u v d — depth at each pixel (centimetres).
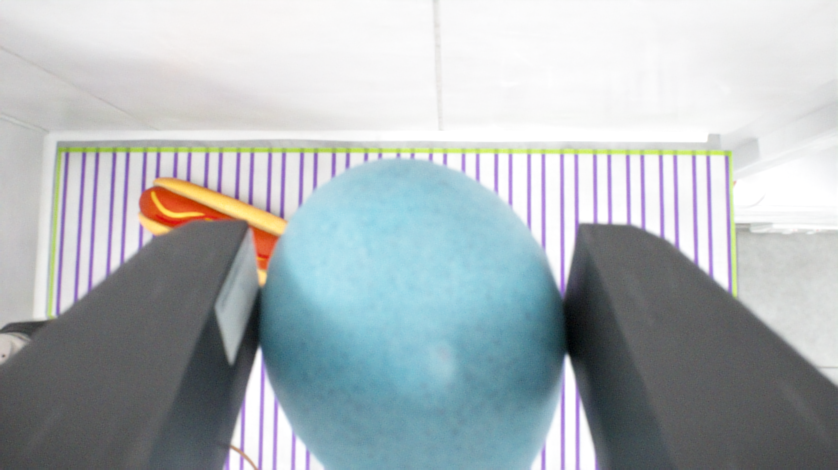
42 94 33.6
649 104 34.2
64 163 42.3
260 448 40.2
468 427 8.9
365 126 40.1
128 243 41.7
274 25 24.2
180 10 22.9
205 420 8.2
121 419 6.8
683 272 9.3
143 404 7.0
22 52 27.3
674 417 7.0
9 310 38.8
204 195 38.7
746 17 22.8
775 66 27.9
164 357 7.6
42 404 7.0
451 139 41.5
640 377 7.5
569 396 39.8
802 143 39.5
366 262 8.7
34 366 7.5
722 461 6.5
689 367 7.7
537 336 9.4
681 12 22.5
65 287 41.6
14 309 39.2
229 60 28.2
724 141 46.3
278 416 40.4
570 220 40.7
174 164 42.0
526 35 24.9
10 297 38.9
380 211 9.1
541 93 32.6
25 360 7.6
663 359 7.8
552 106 34.9
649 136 40.9
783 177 83.2
